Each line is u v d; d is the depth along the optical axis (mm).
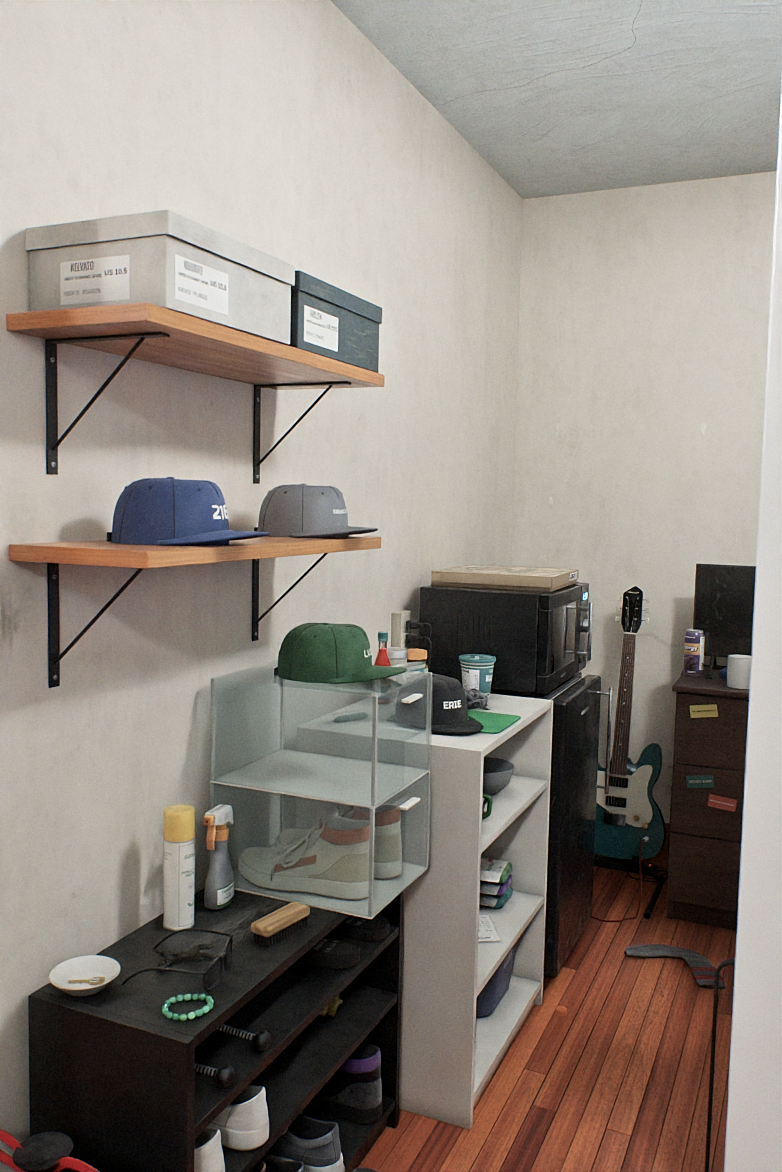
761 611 799
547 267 3666
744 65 2533
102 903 1684
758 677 804
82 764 1618
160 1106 1397
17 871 1497
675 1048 2449
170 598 1814
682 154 3182
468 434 3271
